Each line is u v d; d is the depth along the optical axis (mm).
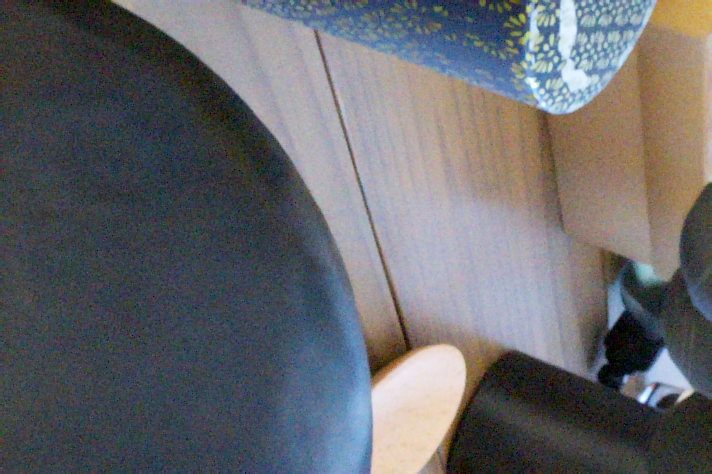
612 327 736
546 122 556
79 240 180
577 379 597
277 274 190
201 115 197
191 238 187
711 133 506
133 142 189
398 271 484
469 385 587
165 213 187
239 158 197
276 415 182
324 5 276
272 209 196
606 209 585
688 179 530
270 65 368
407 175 463
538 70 259
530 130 544
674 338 92
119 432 171
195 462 173
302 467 185
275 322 186
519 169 549
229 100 208
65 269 177
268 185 199
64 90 188
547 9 251
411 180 467
